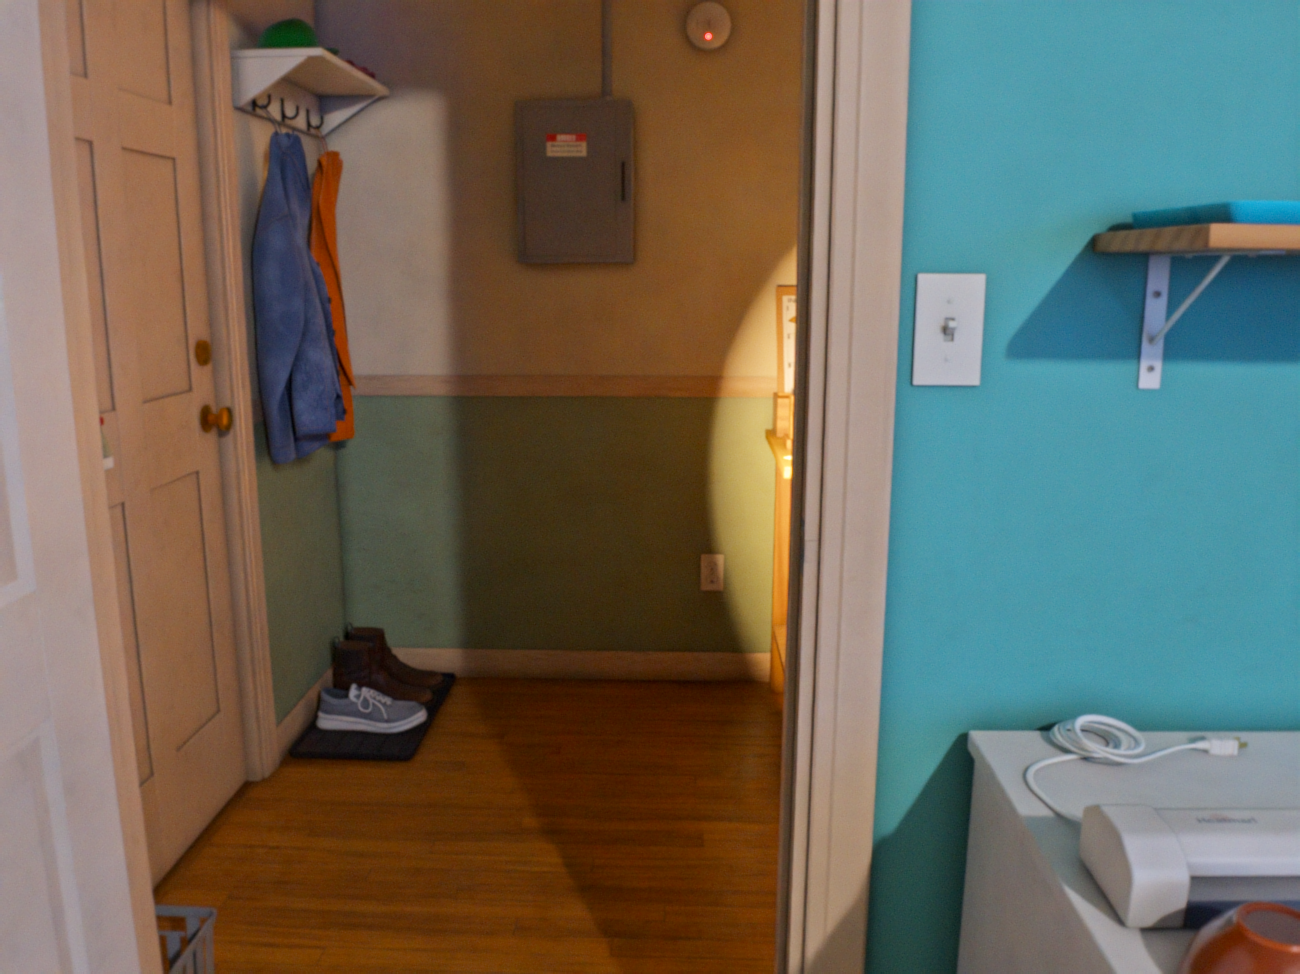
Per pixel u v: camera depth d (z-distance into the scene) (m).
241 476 2.504
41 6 1.116
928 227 1.078
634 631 3.301
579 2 2.936
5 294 1.016
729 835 2.399
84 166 1.894
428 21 2.960
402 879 2.217
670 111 2.986
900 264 1.072
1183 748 1.101
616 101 2.882
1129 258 1.077
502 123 3.010
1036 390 1.108
